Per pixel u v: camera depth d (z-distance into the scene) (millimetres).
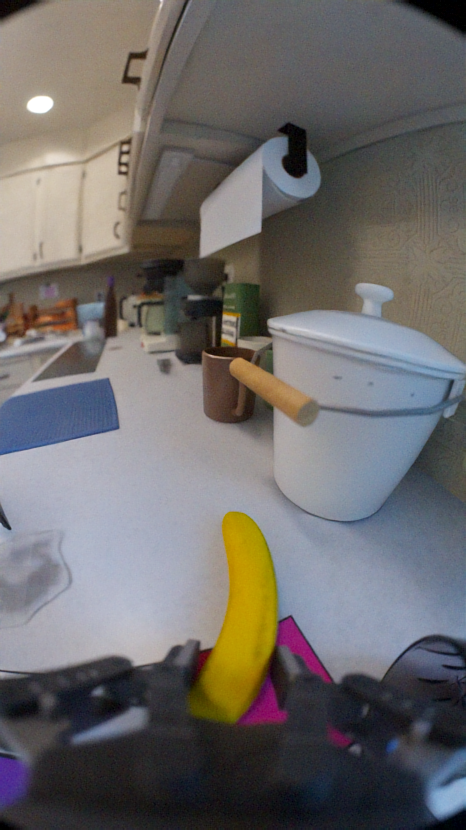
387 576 140
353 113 129
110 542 170
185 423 350
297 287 435
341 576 147
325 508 190
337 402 142
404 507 202
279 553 170
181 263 729
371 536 177
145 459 271
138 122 193
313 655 97
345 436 149
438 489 219
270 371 370
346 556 162
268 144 189
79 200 981
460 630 80
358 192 234
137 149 255
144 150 241
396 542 167
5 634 81
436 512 189
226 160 323
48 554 148
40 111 384
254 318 504
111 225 1015
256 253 538
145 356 716
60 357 742
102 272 1518
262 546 146
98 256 1150
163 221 711
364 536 178
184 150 275
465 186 99
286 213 396
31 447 270
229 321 528
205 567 159
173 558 164
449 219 140
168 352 764
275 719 64
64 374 556
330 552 167
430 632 89
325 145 226
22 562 135
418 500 208
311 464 179
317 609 126
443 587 117
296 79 93
